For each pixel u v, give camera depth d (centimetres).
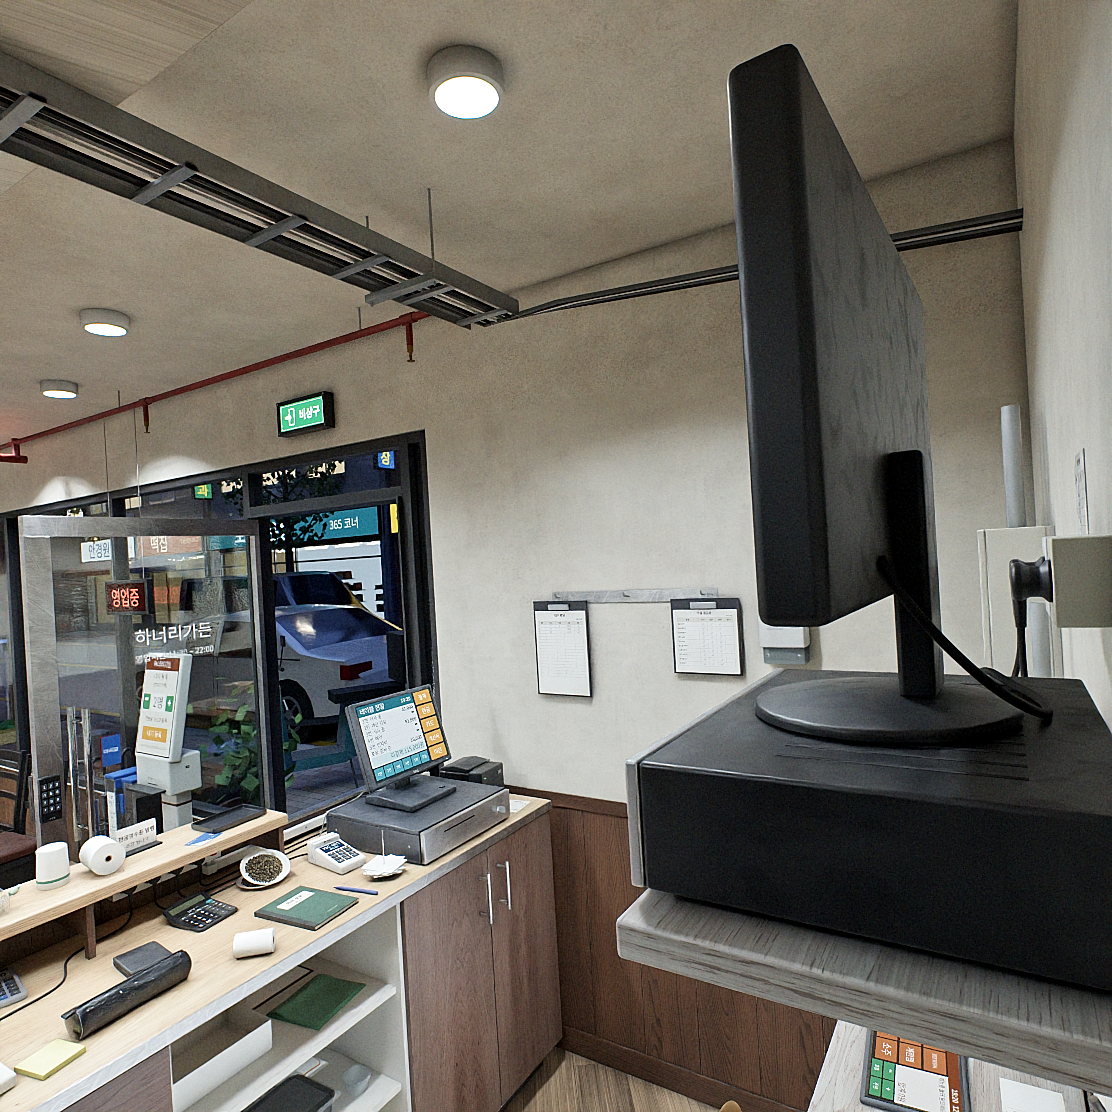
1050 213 92.9
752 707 47.6
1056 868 27.2
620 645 240.1
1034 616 100.9
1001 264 178.7
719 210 206.9
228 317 269.6
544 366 253.1
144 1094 130.2
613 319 237.8
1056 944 27.2
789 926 33.8
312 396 312.8
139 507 392.1
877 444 38.0
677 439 226.8
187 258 218.0
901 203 190.4
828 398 29.2
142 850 180.6
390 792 225.1
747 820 33.6
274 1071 158.7
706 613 221.0
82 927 161.0
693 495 224.5
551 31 132.7
